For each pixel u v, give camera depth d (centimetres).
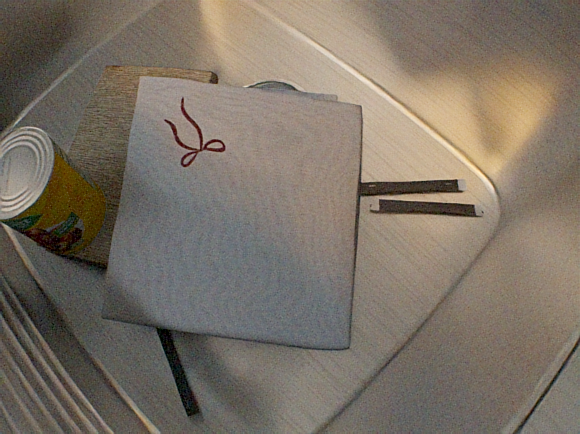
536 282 18.6
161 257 37.1
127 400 37.1
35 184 29.1
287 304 37.6
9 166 29.7
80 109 47.1
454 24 31.5
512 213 37.8
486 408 13.2
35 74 45.6
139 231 37.2
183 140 39.9
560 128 29.4
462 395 16.1
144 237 37.2
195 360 38.2
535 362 12.5
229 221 38.7
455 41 32.8
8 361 24.9
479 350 18.8
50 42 44.2
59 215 32.0
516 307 18.7
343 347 37.2
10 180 29.4
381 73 43.6
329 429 33.6
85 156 40.9
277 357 38.0
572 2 21.5
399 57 39.7
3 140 30.6
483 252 38.8
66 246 36.1
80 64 49.4
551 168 31.4
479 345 19.4
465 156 42.5
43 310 37.2
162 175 38.7
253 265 38.1
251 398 37.0
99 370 37.7
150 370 38.0
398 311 38.7
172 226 37.9
